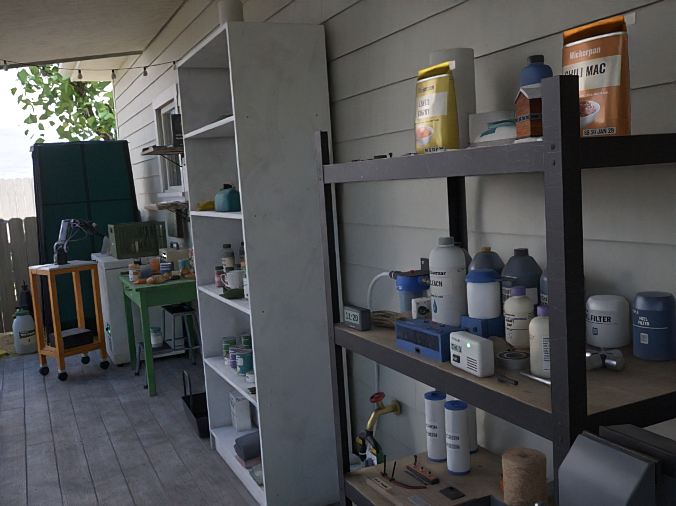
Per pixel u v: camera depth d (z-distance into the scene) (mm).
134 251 5344
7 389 4933
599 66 1232
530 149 1051
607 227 1541
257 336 2666
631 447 771
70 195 6199
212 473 3248
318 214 2739
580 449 779
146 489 3122
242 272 3151
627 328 1419
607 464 741
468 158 1197
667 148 1086
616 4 1453
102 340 5280
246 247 2619
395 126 2337
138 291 4413
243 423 3459
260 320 2666
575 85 992
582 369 1039
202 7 4352
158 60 5786
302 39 2655
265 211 2642
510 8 1761
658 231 1419
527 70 1560
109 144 6329
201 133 3108
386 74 2357
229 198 2896
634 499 700
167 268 4720
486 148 1149
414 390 2422
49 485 3237
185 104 3345
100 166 6301
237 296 2950
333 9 2670
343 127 2708
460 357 1329
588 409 1078
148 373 4509
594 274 1597
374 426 2686
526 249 1645
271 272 2671
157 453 3541
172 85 5338
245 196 2603
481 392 1237
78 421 4127
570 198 1004
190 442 3663
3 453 3688
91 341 5272
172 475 3256
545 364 1245
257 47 2580
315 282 2755
